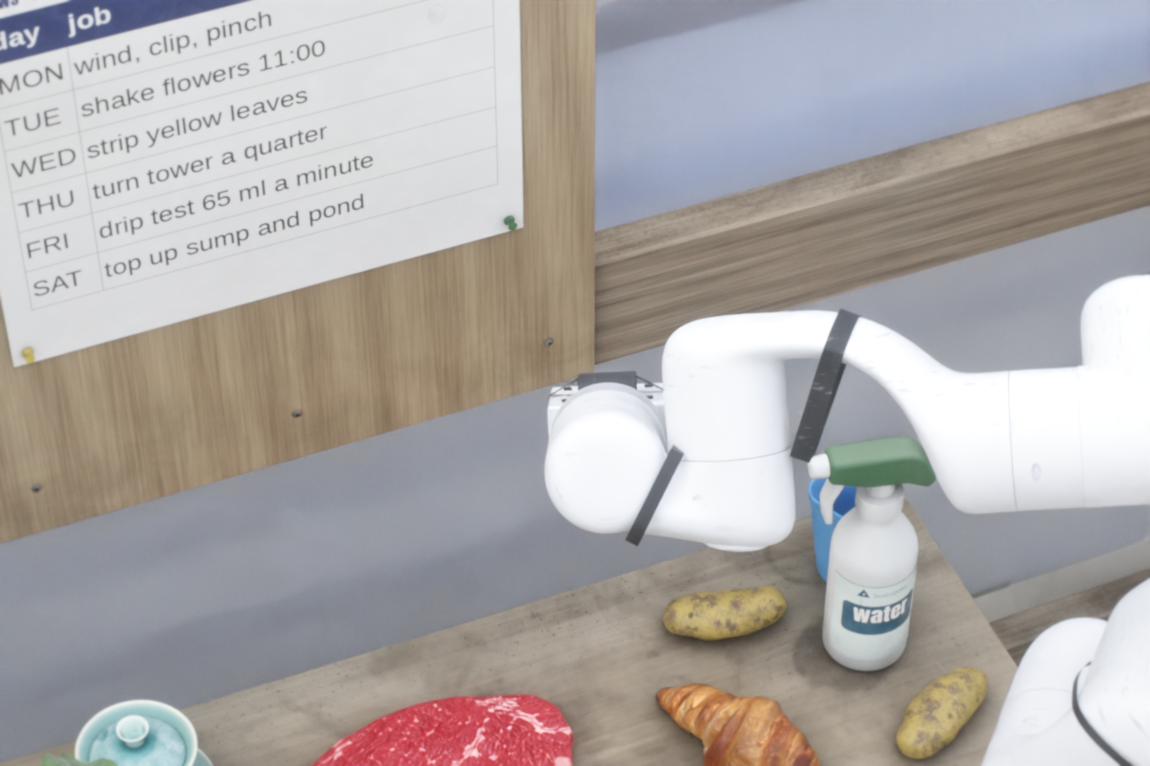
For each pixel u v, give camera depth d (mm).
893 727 2359
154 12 1963
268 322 2199
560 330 2327
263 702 2379
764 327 1757
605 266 2317
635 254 2322
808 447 1770
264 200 2114
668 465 1766
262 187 2105
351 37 2044
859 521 2307
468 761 2312
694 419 1764
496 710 2352
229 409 2244
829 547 2427
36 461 2202
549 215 2238
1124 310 1757
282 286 2177
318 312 2212
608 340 2376
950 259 2472
